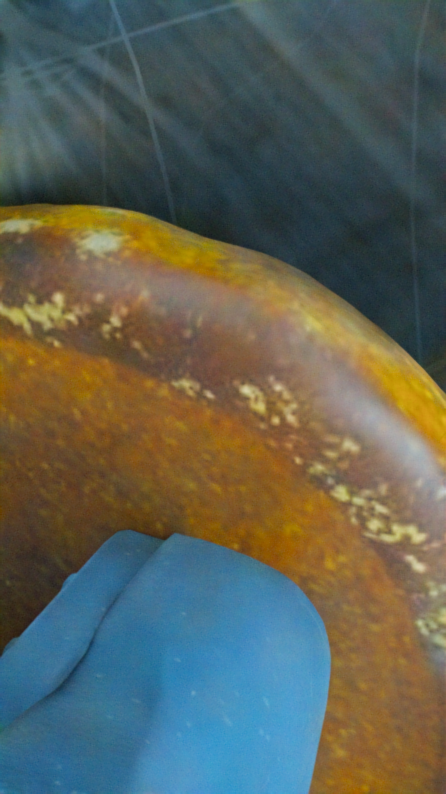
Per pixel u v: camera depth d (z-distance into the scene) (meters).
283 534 0.123
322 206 0.132
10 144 0.141
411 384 0.121
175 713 0.111
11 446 0.128
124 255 0.121
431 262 0.131
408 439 0.119
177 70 0.131
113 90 0.135
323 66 0.126
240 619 0.118
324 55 0.126
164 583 0.120
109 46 0.133
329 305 0.121
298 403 0.118
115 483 0.127
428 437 0.120
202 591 0.120
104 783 0.101
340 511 0.121
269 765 0.116
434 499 0.120
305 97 0.128
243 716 0.115
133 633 0.115
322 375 0.118
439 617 0.122
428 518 0.120
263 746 0.115
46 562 0.133
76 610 0.117
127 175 0.138
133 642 0.115
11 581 0.135
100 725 0.107
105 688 0.111
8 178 0.143
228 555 0.124
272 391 0.119
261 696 0.116
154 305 0.120
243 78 0.129
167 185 0.137
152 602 0.118
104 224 0.123
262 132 0.131
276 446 0.120
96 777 0.101
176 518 0.126
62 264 0.122
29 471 0.129
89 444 0.126
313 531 0.122
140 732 0.108
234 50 0.129
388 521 0.120
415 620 0.123
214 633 0.117
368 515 0.120
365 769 0.131
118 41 0.132
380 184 0.129
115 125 0.136
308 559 0.123
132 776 0.103
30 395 0.126
